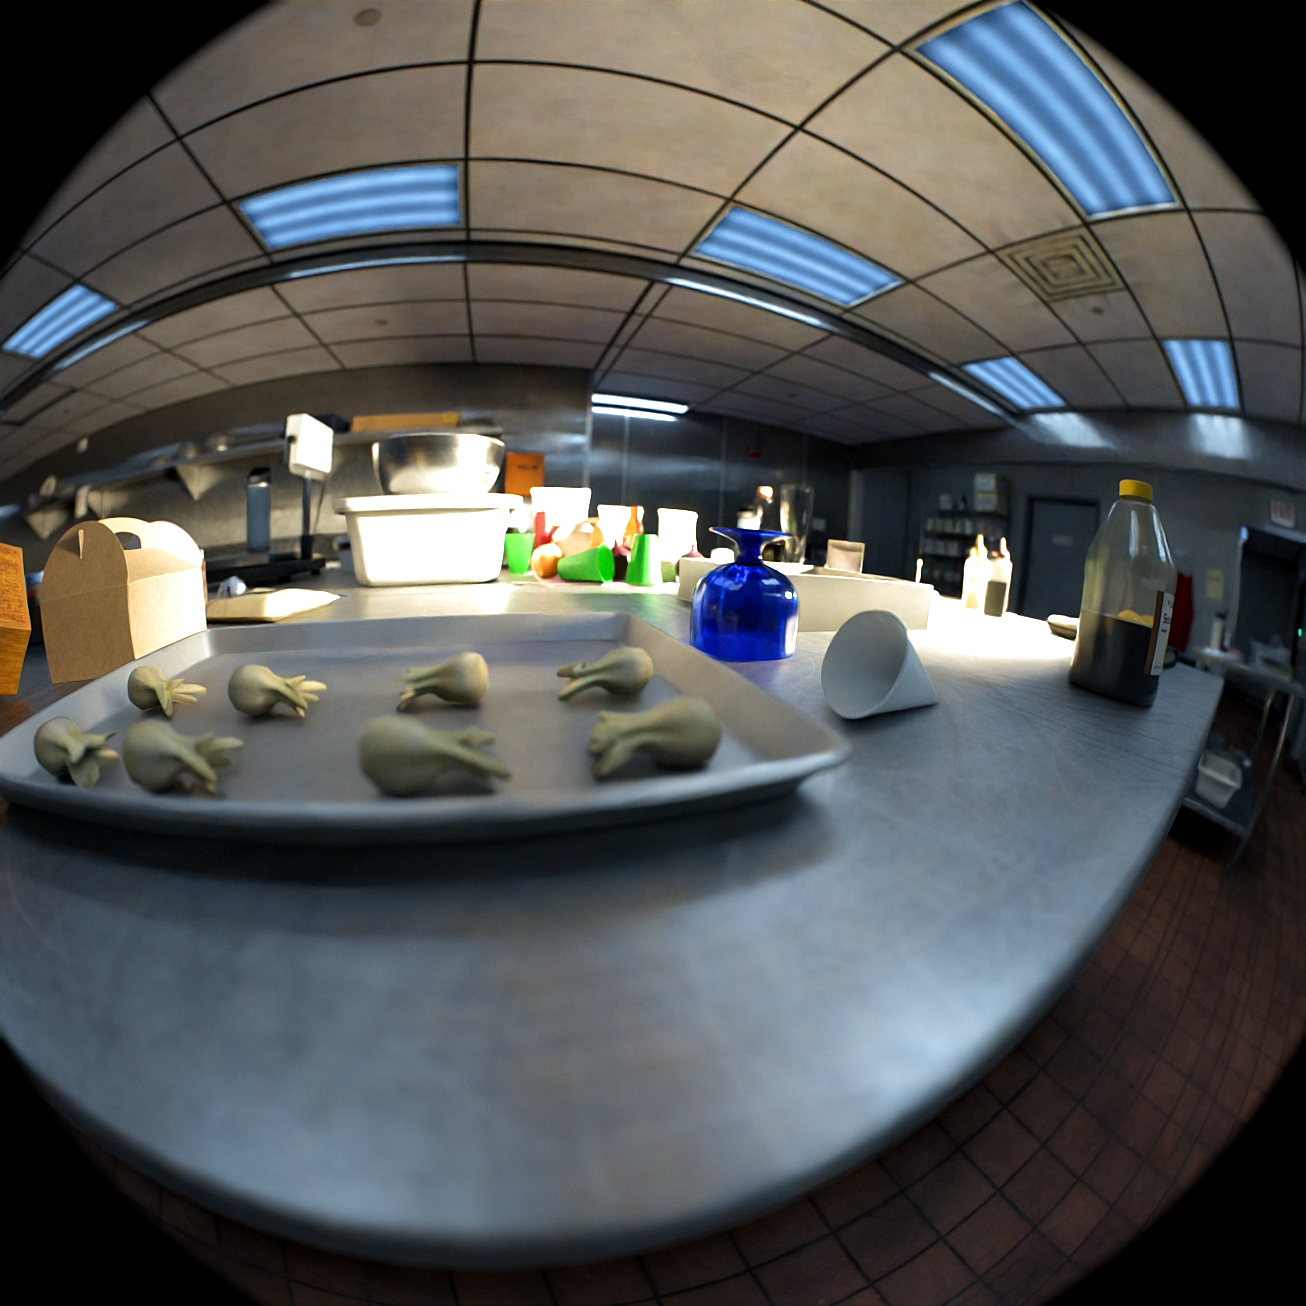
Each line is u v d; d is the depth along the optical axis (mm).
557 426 3759
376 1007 72
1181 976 481
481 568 906
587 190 1403
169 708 182
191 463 2522
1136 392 1776
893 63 396
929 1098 54
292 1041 55
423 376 3253
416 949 92
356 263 1558
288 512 3151
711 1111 59
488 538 891
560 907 116
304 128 515
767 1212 371
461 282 2001
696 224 1680
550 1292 194
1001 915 101
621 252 1986
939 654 469
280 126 432
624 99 806
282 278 1411
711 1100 61
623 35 468
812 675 360
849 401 3930
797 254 1850
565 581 980
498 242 1784
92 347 845
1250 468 1039
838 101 676
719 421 5094
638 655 280
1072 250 919
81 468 1904
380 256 1594
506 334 2847
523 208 1504
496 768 165
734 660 396
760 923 112
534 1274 228
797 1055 71
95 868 64
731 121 903
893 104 602
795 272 2048
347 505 736
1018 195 787
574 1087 63
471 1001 81
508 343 3022
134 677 169
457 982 85
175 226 587
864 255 1696
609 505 4970
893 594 591
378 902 105
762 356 3174
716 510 5374
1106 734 231
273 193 809
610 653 289
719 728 196
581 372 3682
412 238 1581
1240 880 629
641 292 2281
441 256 1716
